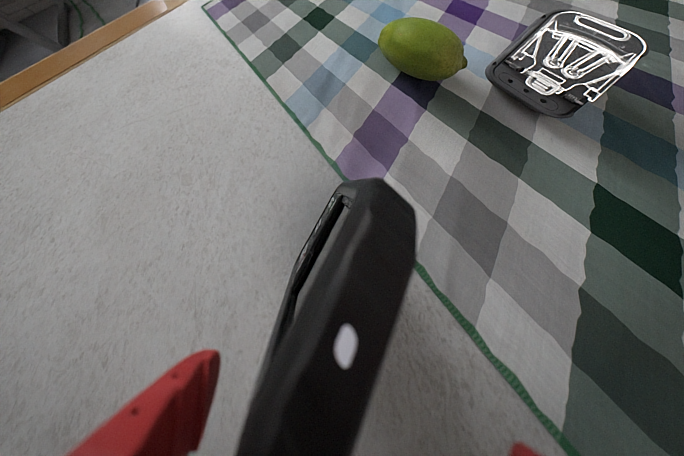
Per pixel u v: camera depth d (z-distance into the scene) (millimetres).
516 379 94
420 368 99
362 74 203
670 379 90
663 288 104
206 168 168
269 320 115
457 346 102
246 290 123
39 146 200
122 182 170
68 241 149
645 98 158
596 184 132
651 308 101
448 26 227
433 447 87
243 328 114
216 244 138
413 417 92
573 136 149
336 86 198
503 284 112
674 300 102
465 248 122
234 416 98
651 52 180
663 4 209
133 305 125
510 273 114
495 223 126
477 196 135
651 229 117
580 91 142
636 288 105
